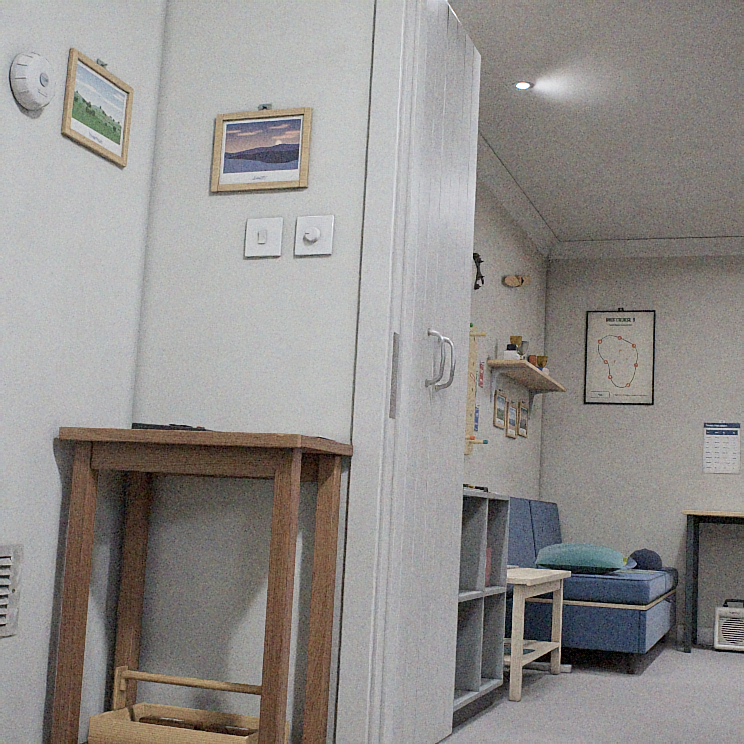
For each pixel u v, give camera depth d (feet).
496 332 19.107
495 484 19.121
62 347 7.446
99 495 7.869
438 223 9.399
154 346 8.282
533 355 21.462
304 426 7.793
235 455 6.980
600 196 19.682
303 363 7.862
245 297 8.086
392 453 7.668
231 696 7.696
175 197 8.400
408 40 7.942
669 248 22.453
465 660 12.256
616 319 22.648
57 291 7.388
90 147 7.673
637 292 22.602
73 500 7.303
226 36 8.449
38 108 7.064
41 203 7.215
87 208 7.704
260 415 7.917
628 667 16.461
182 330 8.222
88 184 7.712
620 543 22.031
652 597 16.795
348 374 7.737
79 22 7.585
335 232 7.919
